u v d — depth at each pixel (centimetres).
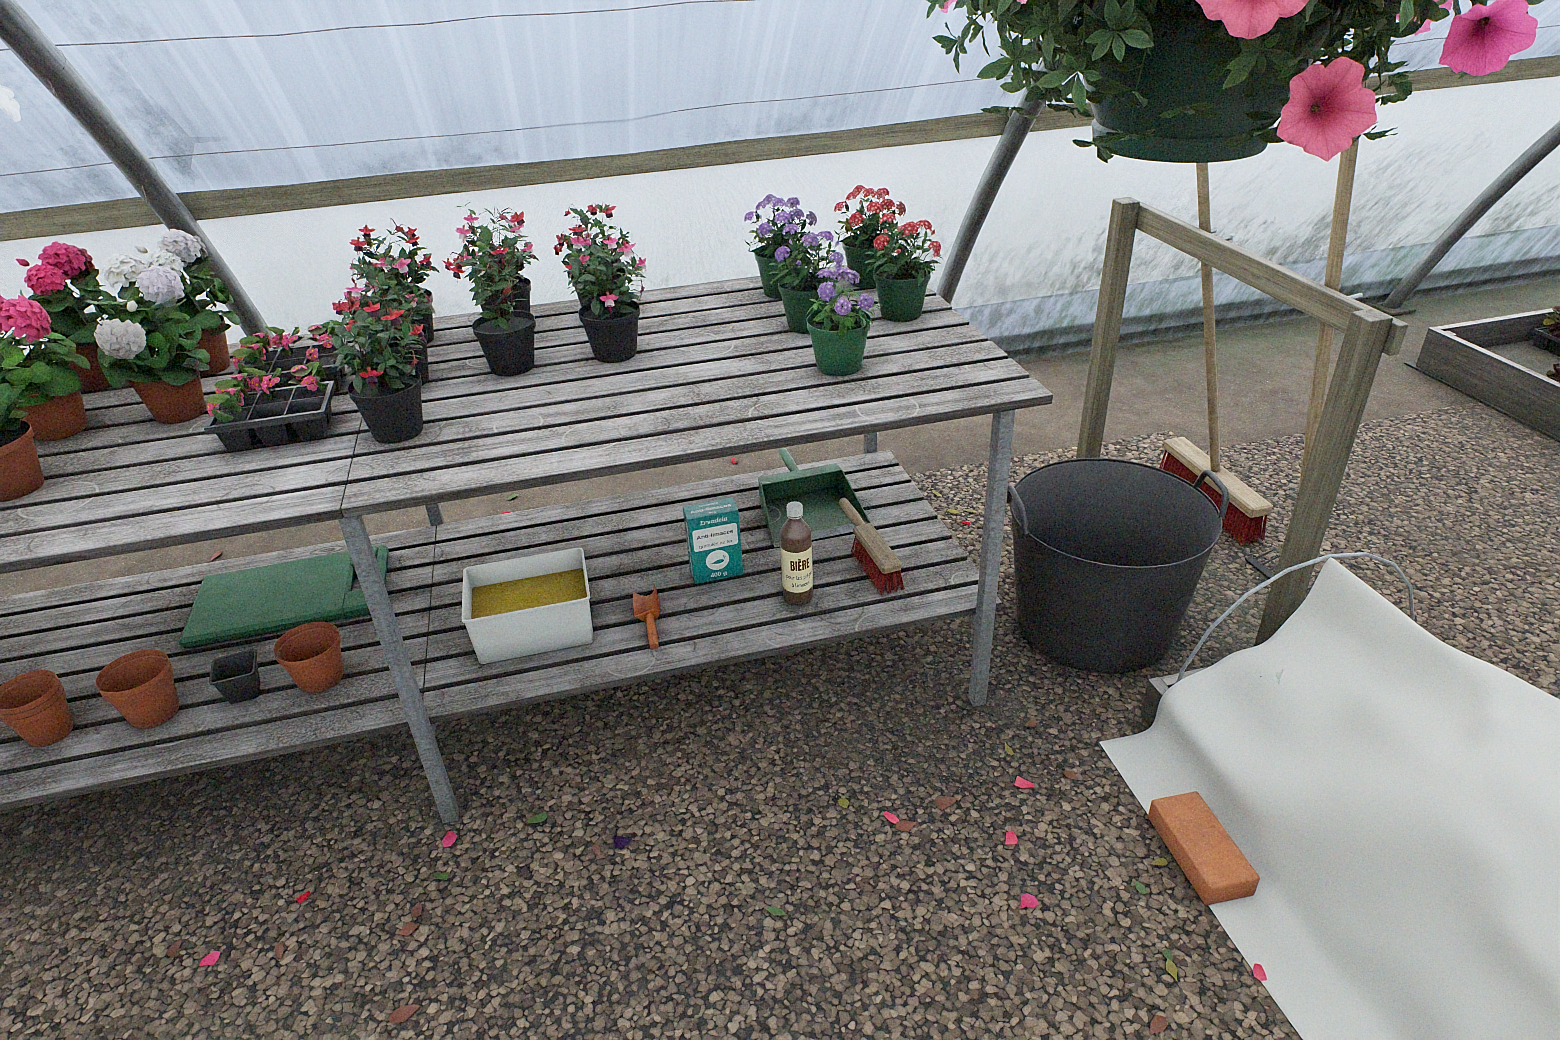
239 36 172.7
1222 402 327.2
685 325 206.1
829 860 180.7
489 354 185.4
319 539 281.0
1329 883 159.0
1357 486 279.7
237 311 243.1
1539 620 227.9
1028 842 182.1
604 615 204.8
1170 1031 151.4
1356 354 179.0
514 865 182.9
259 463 162.9
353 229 235.2
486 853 185.5
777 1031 154.2
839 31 204.9
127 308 164.0
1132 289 342.8
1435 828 145.7
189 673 195.0
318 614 205.4
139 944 172.4
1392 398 324.2
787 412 170.5
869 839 184.3
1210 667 196.0
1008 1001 156.6
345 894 179.2
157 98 184.5
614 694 220.8
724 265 282.0
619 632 199.8
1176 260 335.1
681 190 247.5
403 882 180.8
